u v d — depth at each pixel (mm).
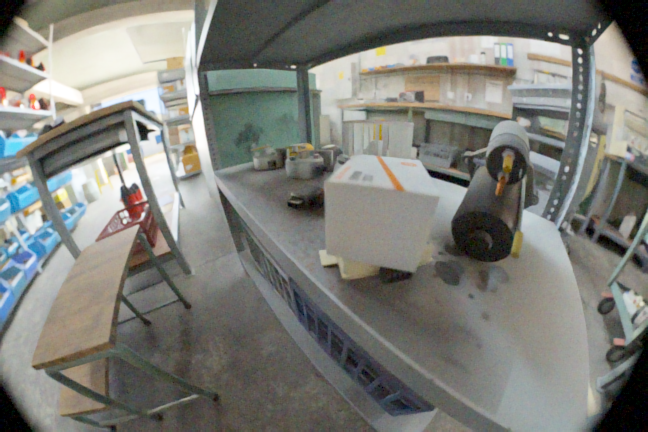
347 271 158
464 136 1840
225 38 319
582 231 584
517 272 130
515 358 61
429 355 91
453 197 317
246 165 645
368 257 144
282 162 568
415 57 1763
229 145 780
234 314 635
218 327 575
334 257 193
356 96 2989
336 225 142
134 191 1026
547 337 57
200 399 322
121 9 860
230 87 651
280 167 567
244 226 624
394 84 2330
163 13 1413
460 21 190
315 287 170
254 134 834
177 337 505
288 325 491
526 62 780
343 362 328
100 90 2961
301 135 789
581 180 366
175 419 238
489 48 1048
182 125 3384
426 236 114
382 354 113
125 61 2549
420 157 1999
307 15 256
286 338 552
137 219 895
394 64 2009
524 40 650
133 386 276
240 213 364
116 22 964
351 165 166
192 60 617
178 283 759
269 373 435
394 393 201
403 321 121
